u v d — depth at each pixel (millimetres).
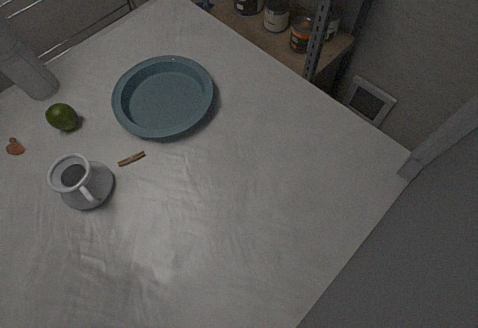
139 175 728
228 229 663
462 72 1082
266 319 583
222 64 880
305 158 736
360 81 1441
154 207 691
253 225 666
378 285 350
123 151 759
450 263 241
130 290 613
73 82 866
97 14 1518
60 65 897
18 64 724
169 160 744
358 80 1446
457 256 240
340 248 638
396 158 729
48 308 603
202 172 727
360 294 383
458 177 398
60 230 673
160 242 655
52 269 636
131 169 736
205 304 598
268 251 640
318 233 654
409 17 1087
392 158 729
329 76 1607
